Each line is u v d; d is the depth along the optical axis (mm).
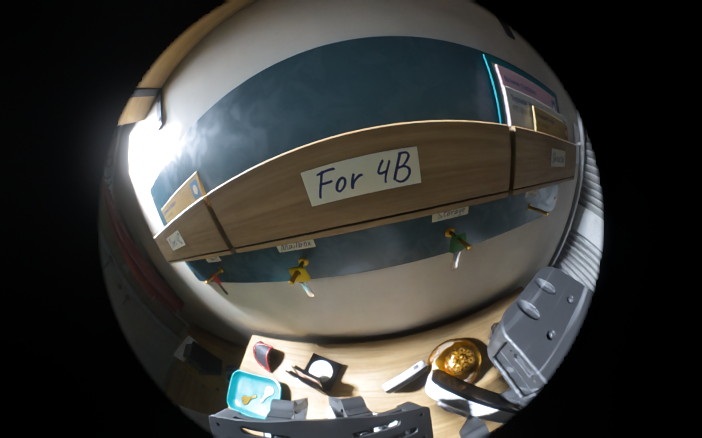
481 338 192
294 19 54
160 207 144
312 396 177
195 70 60
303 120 107
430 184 92
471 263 196
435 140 78
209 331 585
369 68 84
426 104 96
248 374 199
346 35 72
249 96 91
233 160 120
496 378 95
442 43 59
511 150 76
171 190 130
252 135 110
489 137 71
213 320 403
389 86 92
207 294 282
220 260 188
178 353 308
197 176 107
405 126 76
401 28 62
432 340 243
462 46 54
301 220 106
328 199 98
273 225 109
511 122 71
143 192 136
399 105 99
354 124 109
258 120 104
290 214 104
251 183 93
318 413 139
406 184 92
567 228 147
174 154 106
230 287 242
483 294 247
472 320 240
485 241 175
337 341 333
